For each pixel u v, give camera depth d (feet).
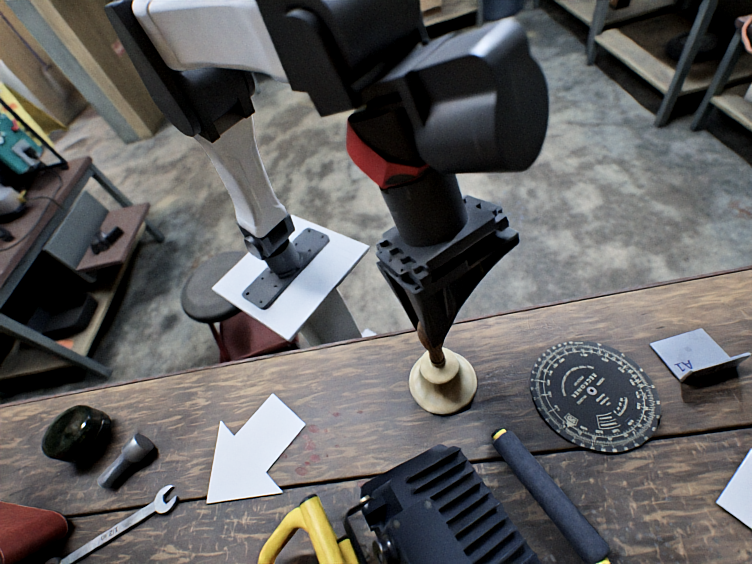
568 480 1.190
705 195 5.257
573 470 1.204
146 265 7.305
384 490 1.002
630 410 1.262
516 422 1.328
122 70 10.407
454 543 0.827
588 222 5.441
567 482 1.188
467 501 0.993
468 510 0.975
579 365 1.388
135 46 1.034
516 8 10.391
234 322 5.396
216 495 1.405
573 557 1.077
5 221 5.372
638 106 6.787
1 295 4.524
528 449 1.268
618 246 5.075
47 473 1.643
